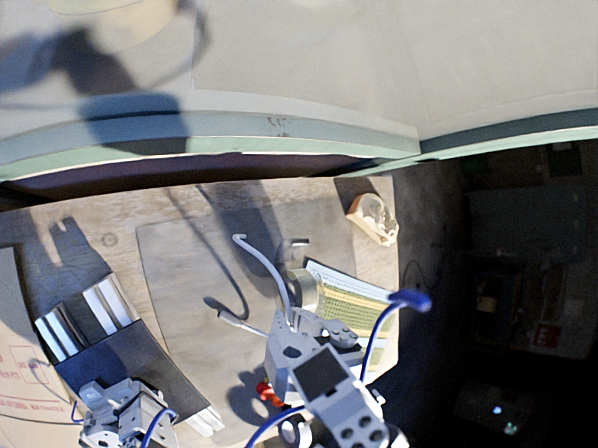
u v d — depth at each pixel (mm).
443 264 2309
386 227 422
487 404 2544
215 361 305
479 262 2955
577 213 1391
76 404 167
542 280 2060
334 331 167
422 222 2157
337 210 428
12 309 131
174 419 174
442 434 3459
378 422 77
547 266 1254
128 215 253
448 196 2523
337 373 107
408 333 2071
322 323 180
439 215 2371
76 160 171
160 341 266
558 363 3361
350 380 99
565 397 3460
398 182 1946
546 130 203
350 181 446
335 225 425
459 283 2765
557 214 1639
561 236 1601
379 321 127
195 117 207
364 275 464
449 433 3855
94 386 163
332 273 413
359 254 456
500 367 7408
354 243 449
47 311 168
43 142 123
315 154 434
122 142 172
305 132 274
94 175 289
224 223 322
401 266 1960
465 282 2909
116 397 169
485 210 2513
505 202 2254
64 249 201
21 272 156
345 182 439
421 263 2150
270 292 357
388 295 87
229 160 393
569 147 1553
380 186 493
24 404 98
